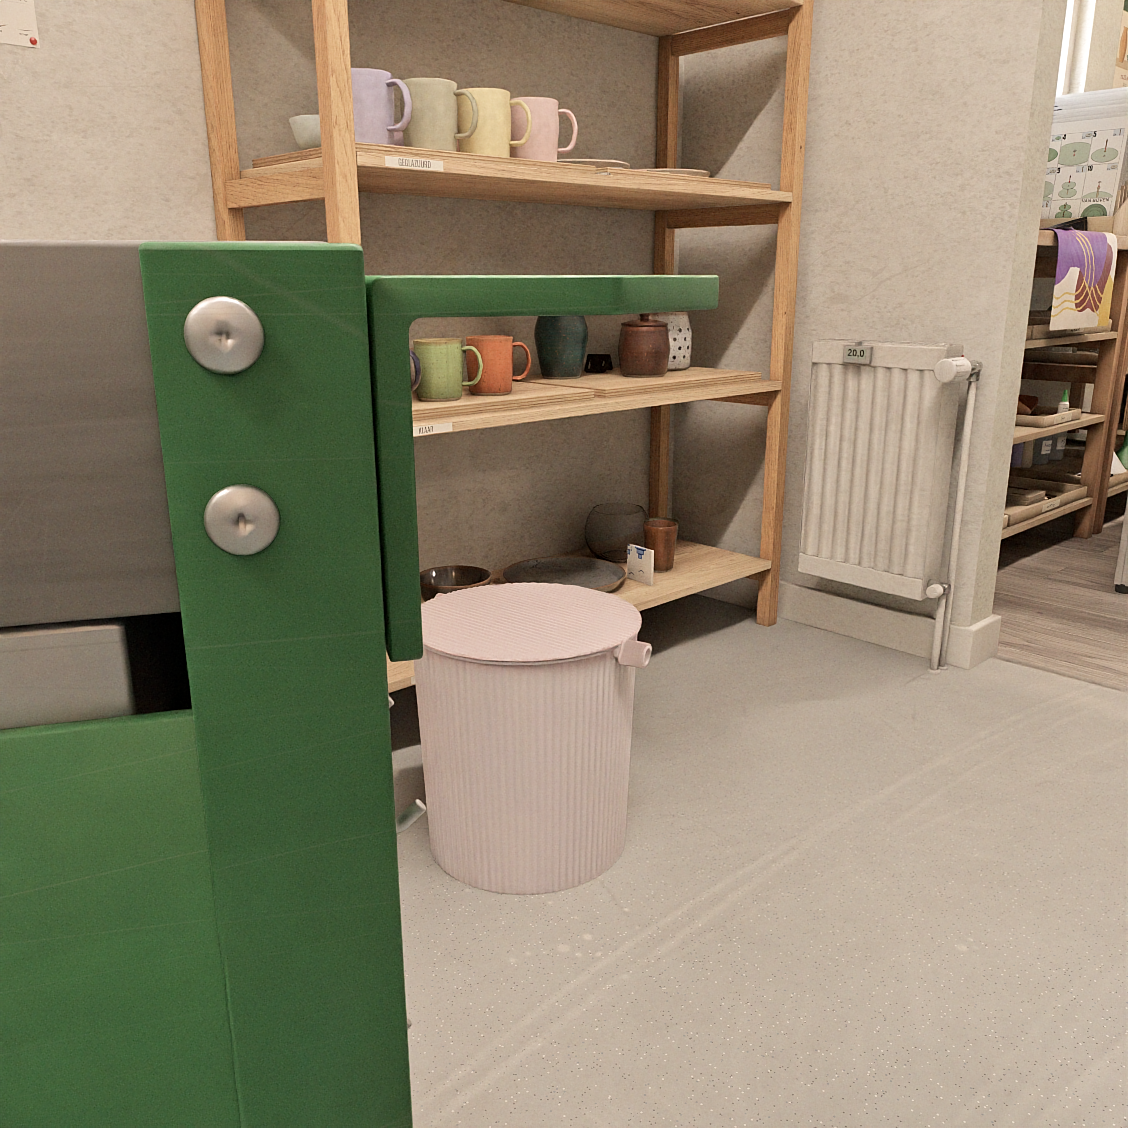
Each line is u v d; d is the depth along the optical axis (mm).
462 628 1308
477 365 1718
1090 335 2767
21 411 158
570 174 1632
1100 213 2737
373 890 193
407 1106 209
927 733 1772
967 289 1921
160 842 182
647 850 1412
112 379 160
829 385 2067
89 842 179
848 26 1990
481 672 1217
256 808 182
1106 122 2708
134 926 185
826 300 2143
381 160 1393
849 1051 1045
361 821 188
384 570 183
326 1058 200
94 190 1497
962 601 2053
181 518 165
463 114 1610
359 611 177
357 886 192
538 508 2256
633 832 1458
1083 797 1553
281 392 164
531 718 1230
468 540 2134
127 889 183
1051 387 4103
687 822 1484
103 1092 193
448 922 1256
